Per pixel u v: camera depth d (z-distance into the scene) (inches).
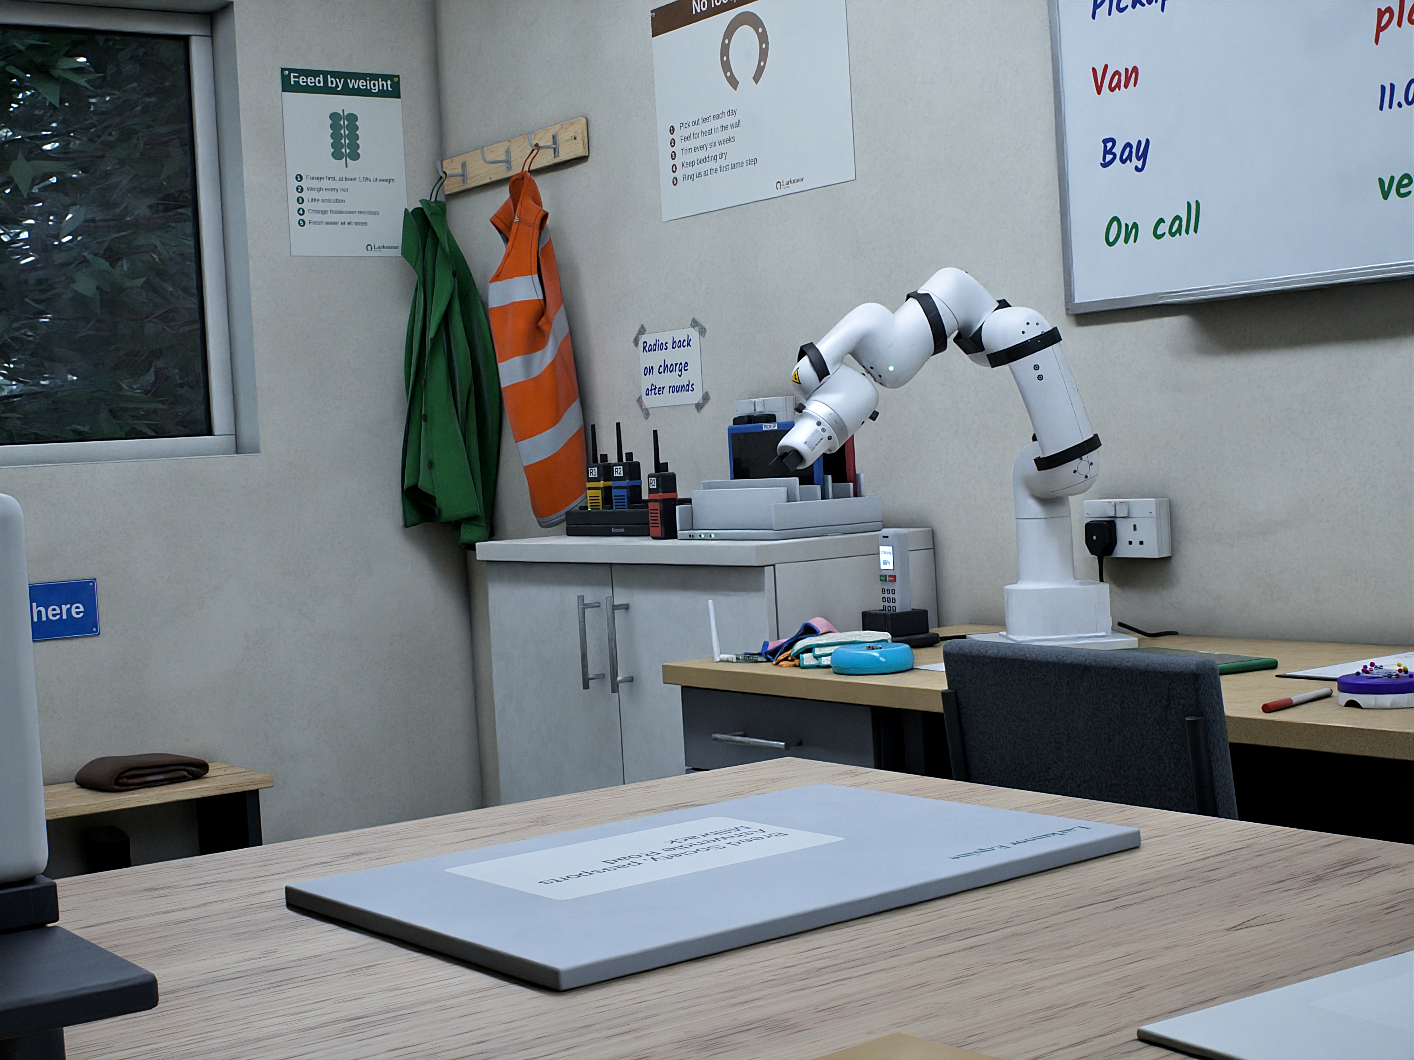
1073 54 120.55
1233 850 27.70
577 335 168.52
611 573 140.62
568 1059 19.82
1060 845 27.43
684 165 154.38
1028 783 88.29
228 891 28.81
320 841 32.39
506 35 174.57
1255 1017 19.43
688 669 115.91
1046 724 86.49
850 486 133.12
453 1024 21.29
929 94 131.75
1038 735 87.09
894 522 137.55
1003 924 24.31
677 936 23.52
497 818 33.63
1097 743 83.93
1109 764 83.54
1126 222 118.13
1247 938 22.91
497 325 164.96
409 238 177.85
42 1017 15.89
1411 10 101.46
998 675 88.63
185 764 162.00
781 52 143.84
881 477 138.33
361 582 180.33
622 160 161.32
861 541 130.67
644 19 157.49
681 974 22.85
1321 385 108.29
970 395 130.62
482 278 180.73
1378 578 106.16
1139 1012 20.27
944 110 130.71
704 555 129.99
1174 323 116.34
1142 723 81.37
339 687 179.04
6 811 18.25
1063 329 123.52
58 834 164.22
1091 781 84.70
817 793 32.70
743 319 149.78
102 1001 16.18
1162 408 117.53
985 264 128.65
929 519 134.65
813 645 112.26
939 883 25.88
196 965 24.48
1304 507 109.76
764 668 112.41
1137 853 27.91
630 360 162.34
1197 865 26.90
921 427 134.67
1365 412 106.11
